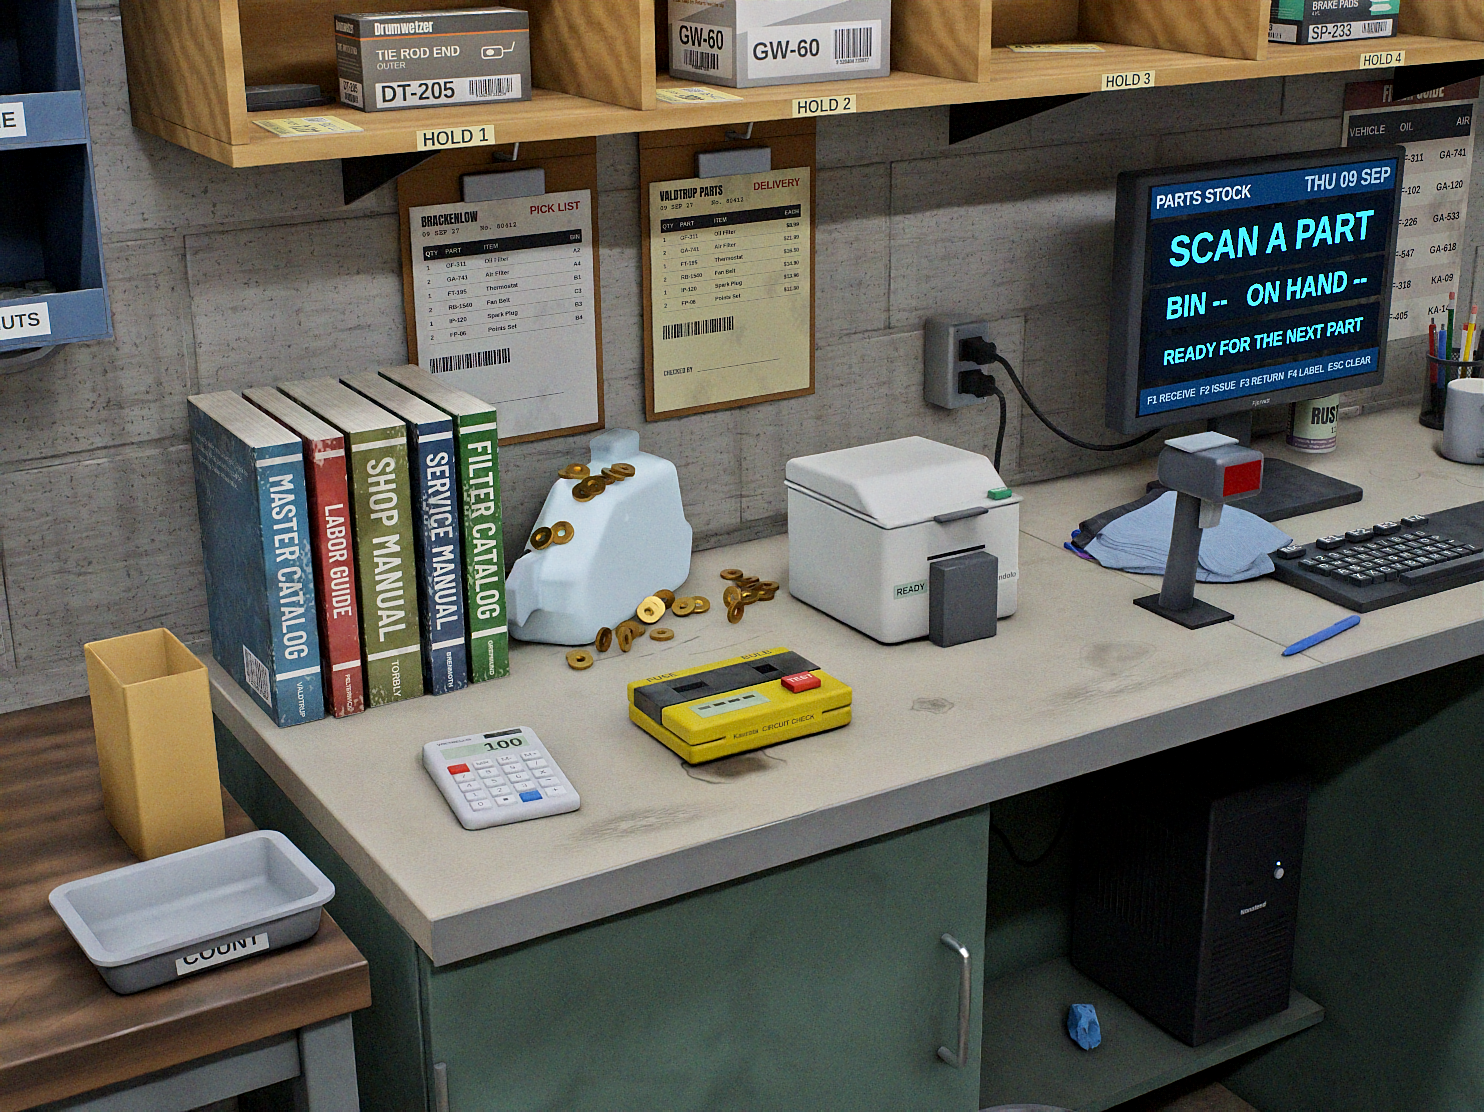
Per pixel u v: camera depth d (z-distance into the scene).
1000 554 2.071
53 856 1.671
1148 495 2.399
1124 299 2.303
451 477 1.870
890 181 2.320
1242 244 2.356
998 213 2.409
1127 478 2.562
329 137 1.648
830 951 1.782
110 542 1.961
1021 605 2.144
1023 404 2.516
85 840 1.698
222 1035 1.467
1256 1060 2.824
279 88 1.824
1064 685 1.943
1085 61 2.151
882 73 2.022
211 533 1.938
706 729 1.767
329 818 1.711
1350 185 2.421
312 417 1.854
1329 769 2.600
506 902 1.558
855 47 1.996
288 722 1.861
